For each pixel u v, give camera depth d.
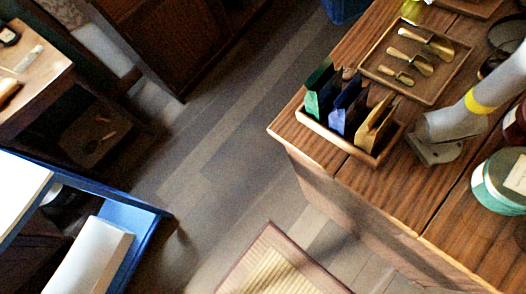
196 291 1.620
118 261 1.569
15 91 1.337
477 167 0.708
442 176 0.730
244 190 1.772
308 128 0.837
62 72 1.340
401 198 0.728
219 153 1.889
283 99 1.946
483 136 0.747
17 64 1.394
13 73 1.378
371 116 0.683
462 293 1.415
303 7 2.188
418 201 0.720
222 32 1.982
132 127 1.869
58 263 1.819
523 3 0.854
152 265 1.712
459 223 0.689
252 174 1.799
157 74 1.760
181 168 1.898
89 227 1.589
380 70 0.841
